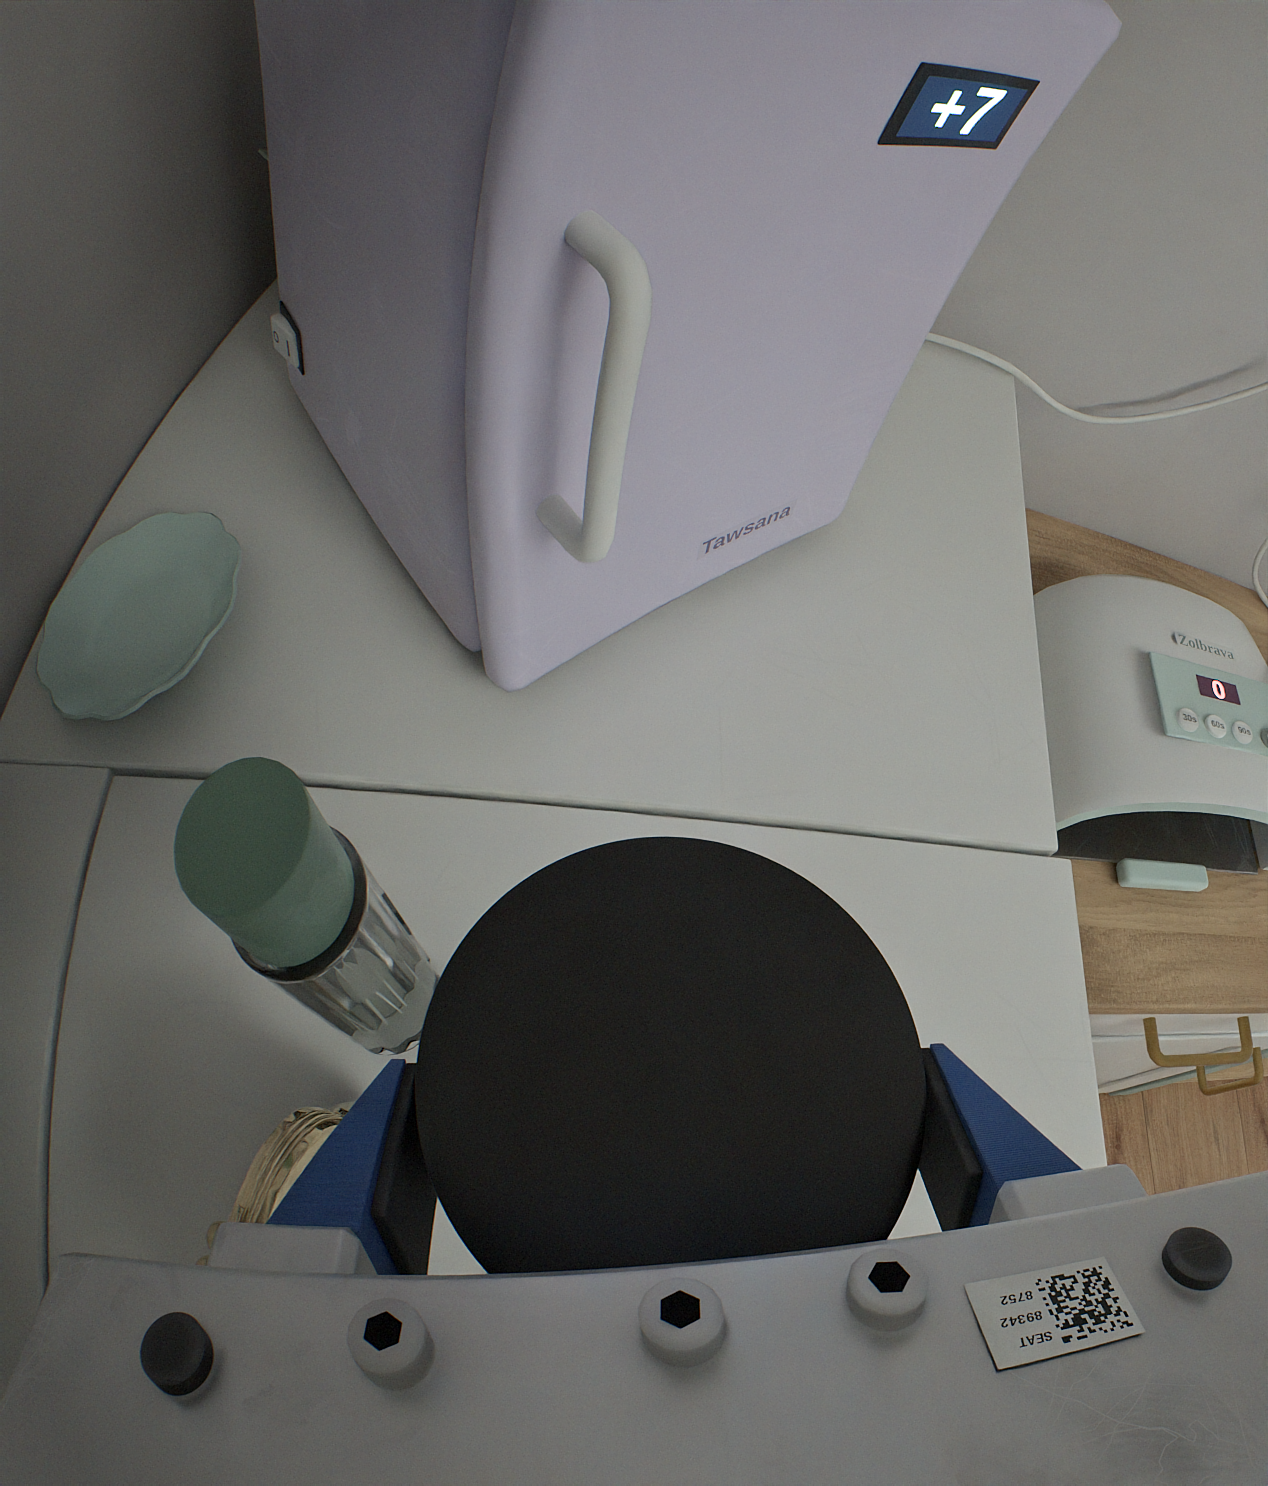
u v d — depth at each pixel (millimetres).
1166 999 523
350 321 135
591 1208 78
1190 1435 52
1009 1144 100
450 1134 70
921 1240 61
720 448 221
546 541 188
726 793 285
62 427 101
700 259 142
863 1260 55
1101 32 143
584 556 176
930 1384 50
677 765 277
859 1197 96
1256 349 496
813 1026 98
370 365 144
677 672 287
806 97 114
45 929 114
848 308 205
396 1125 69
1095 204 376
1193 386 526
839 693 325
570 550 177
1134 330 473
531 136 77
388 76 66
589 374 148
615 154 95
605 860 87
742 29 84
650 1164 83
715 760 286
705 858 95
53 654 115
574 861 85
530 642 220
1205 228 398
